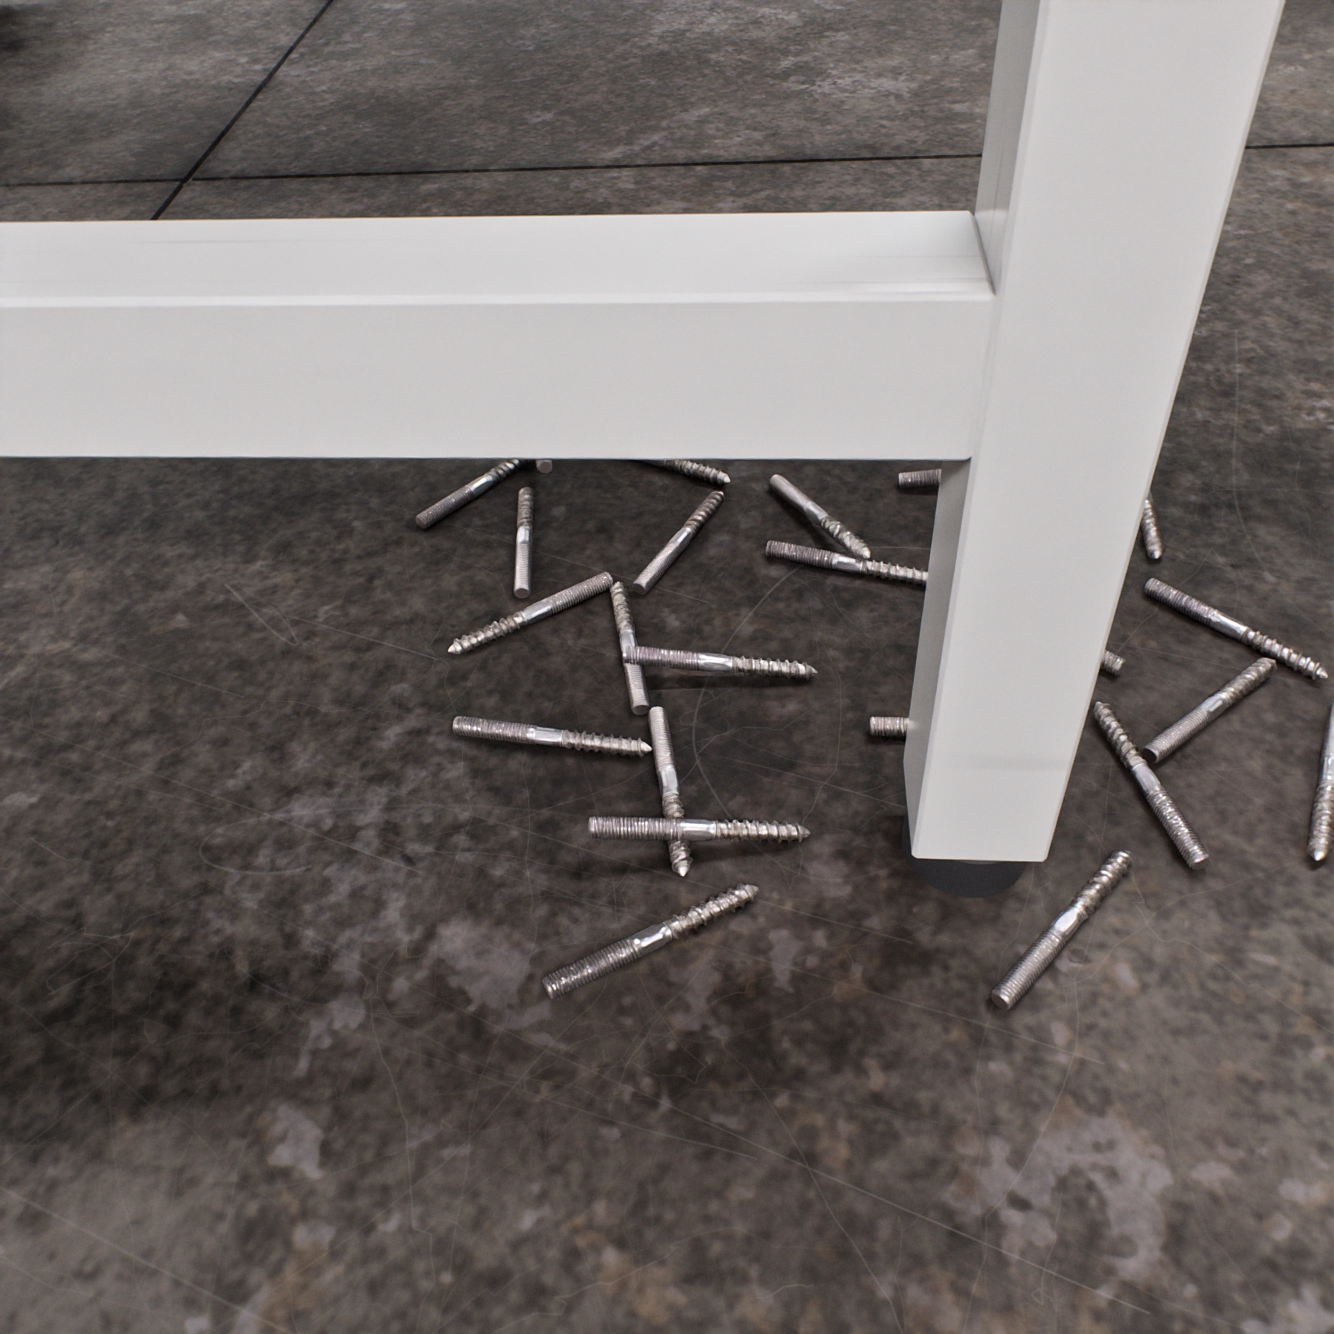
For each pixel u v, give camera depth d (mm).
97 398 293
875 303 263
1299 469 581
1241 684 469
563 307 268
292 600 540
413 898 420
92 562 566
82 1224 342
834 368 274
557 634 516
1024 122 236
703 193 847
